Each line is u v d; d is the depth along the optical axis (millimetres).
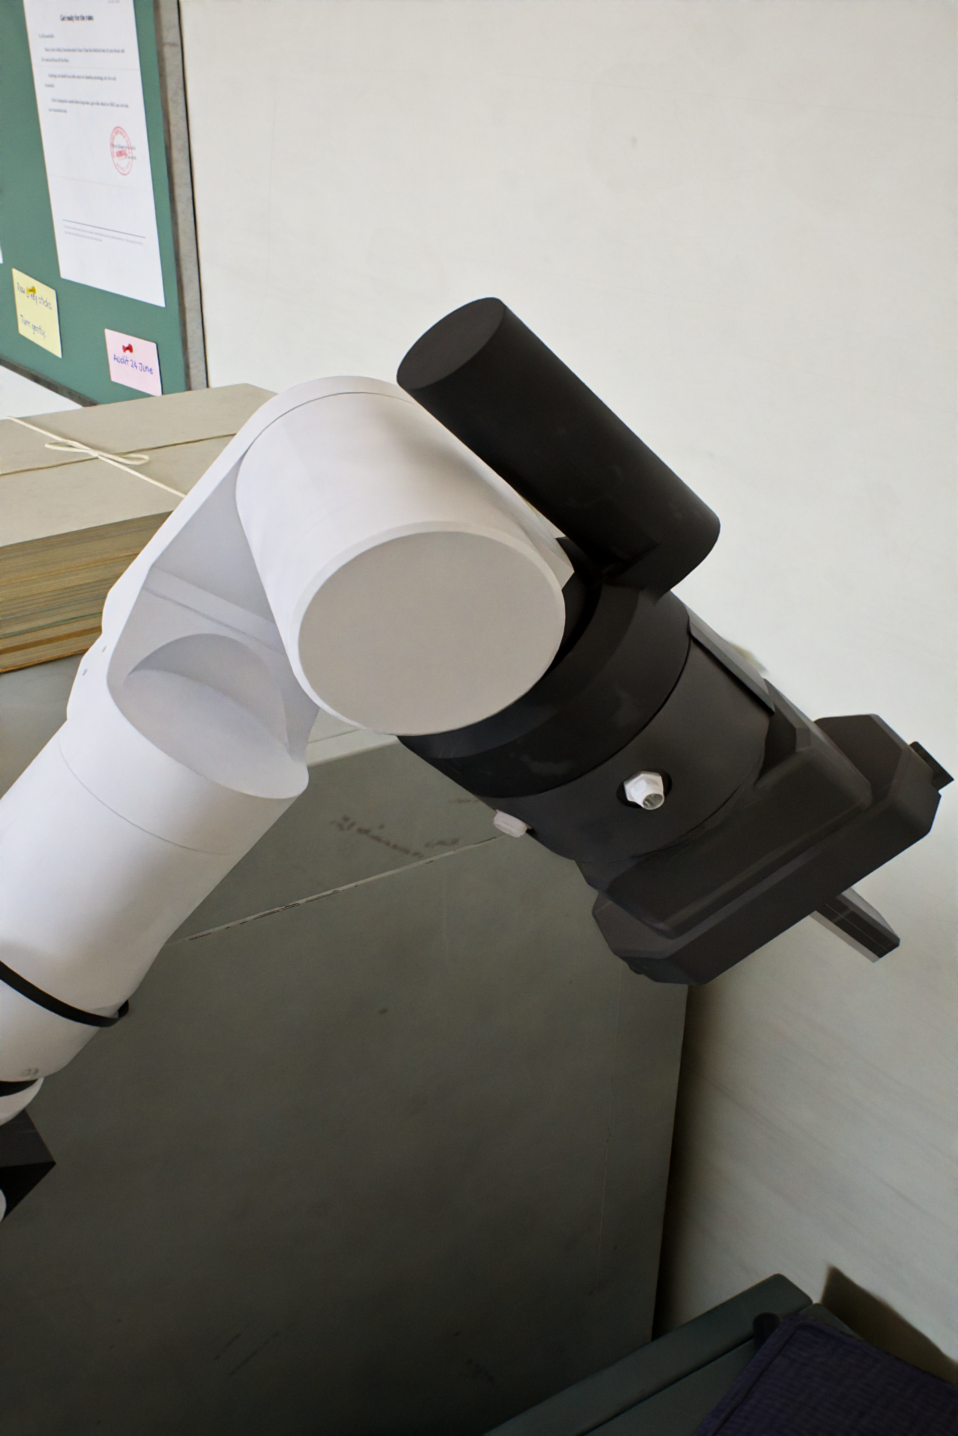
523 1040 876
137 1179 756
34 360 1542
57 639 805
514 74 856
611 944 519
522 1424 819
